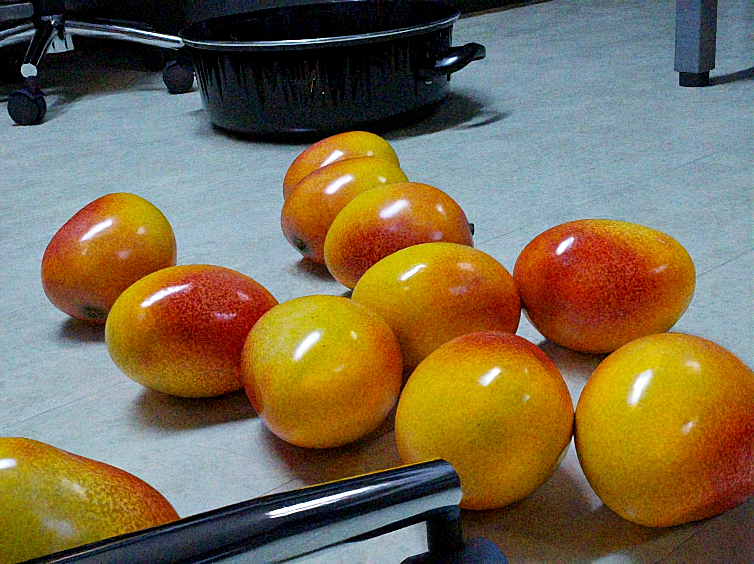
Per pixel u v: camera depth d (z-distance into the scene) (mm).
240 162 1301
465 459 510
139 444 661
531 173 1163
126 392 731
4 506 419
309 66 1308
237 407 698
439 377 529
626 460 493
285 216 910
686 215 994
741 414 504
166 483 616
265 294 698
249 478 614
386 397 607
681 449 488
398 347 632
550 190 1099
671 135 1272
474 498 524
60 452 454
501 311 676
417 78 1368
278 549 377
